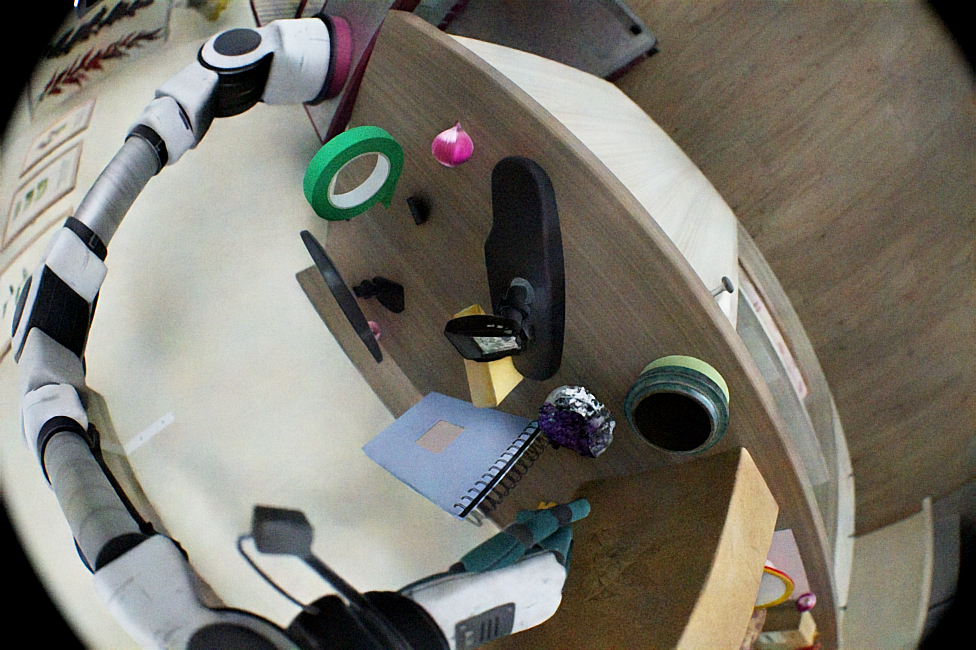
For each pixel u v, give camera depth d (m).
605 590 0.224
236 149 0.647
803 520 0.230
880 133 0.384
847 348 0.729
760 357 0.560
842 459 0.581
